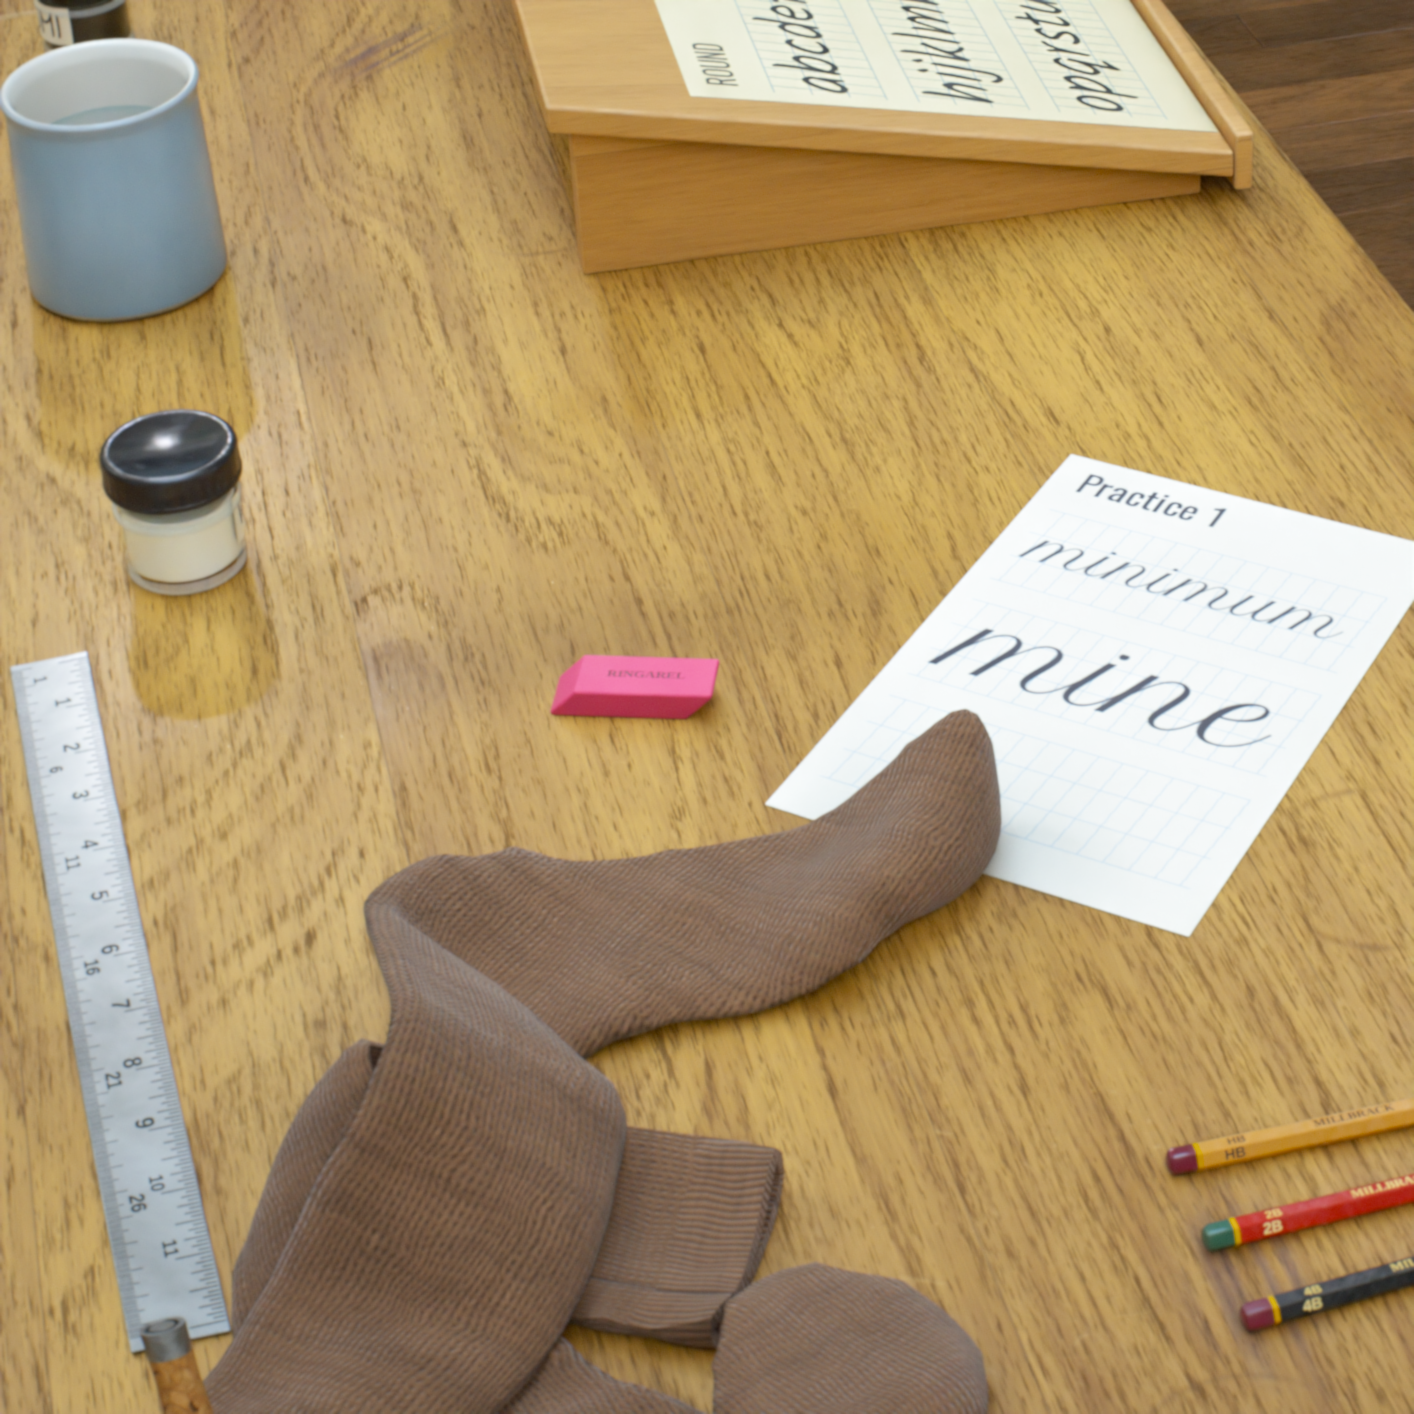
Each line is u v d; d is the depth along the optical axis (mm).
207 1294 813
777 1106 877
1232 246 1284
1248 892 951
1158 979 919
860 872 922
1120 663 1048
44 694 1036
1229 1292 816
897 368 1208
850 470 1149
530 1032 842
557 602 1082
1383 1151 859
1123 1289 818
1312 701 1030
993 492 1136
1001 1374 793
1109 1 1417
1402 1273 812
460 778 1001
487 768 1005
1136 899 949
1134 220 1303
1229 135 1306
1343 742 1012
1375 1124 860
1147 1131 867
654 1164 842
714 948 920
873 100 1276
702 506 1130
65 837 973
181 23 1476
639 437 1169
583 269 1269
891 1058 893
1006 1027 903
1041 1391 788
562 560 1103
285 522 1124
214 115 1395
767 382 1200
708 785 998
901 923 926
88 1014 905
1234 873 959
